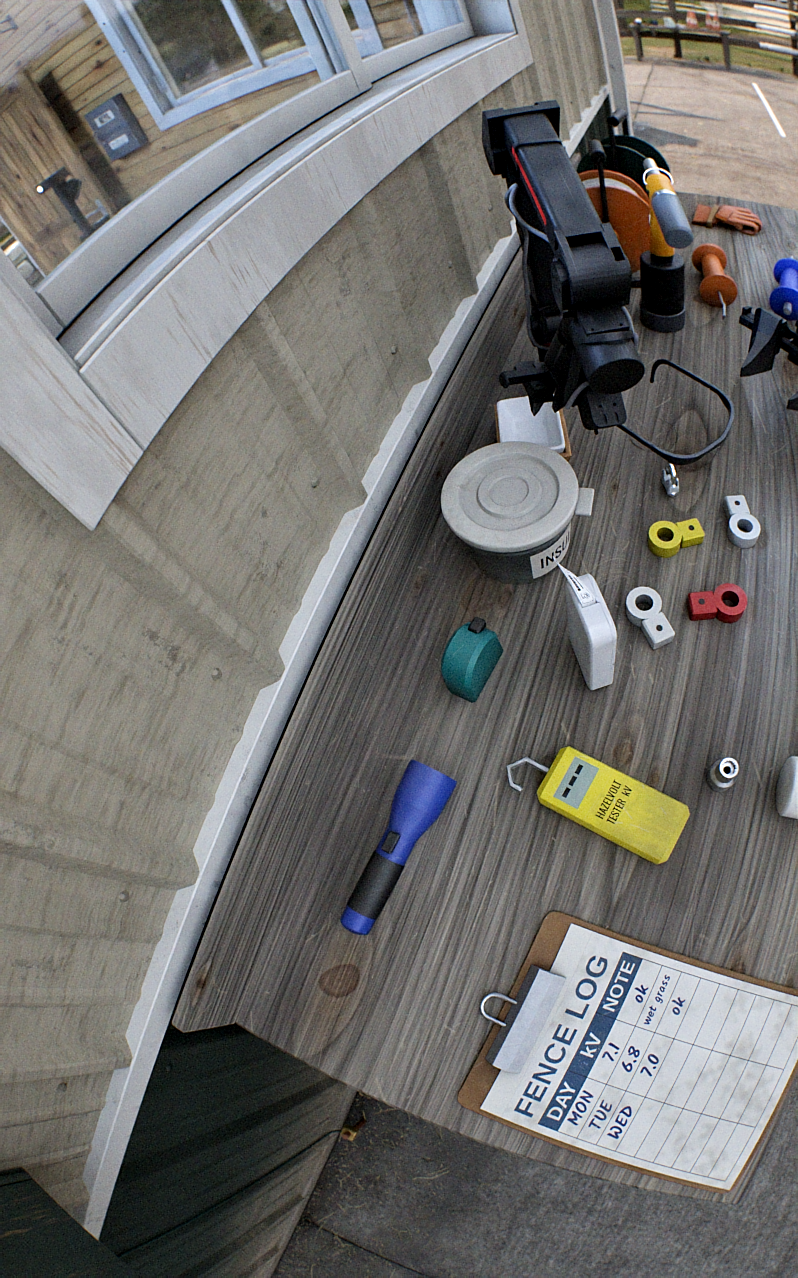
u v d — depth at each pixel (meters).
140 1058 0.468
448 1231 0.972
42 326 0.266
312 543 0.631
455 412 0.752
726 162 2.698
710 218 0.949
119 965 0.462
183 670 0.492
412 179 0.592
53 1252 0.222
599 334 0.492
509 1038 0.479
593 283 0.455
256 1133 0.782
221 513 0.487
